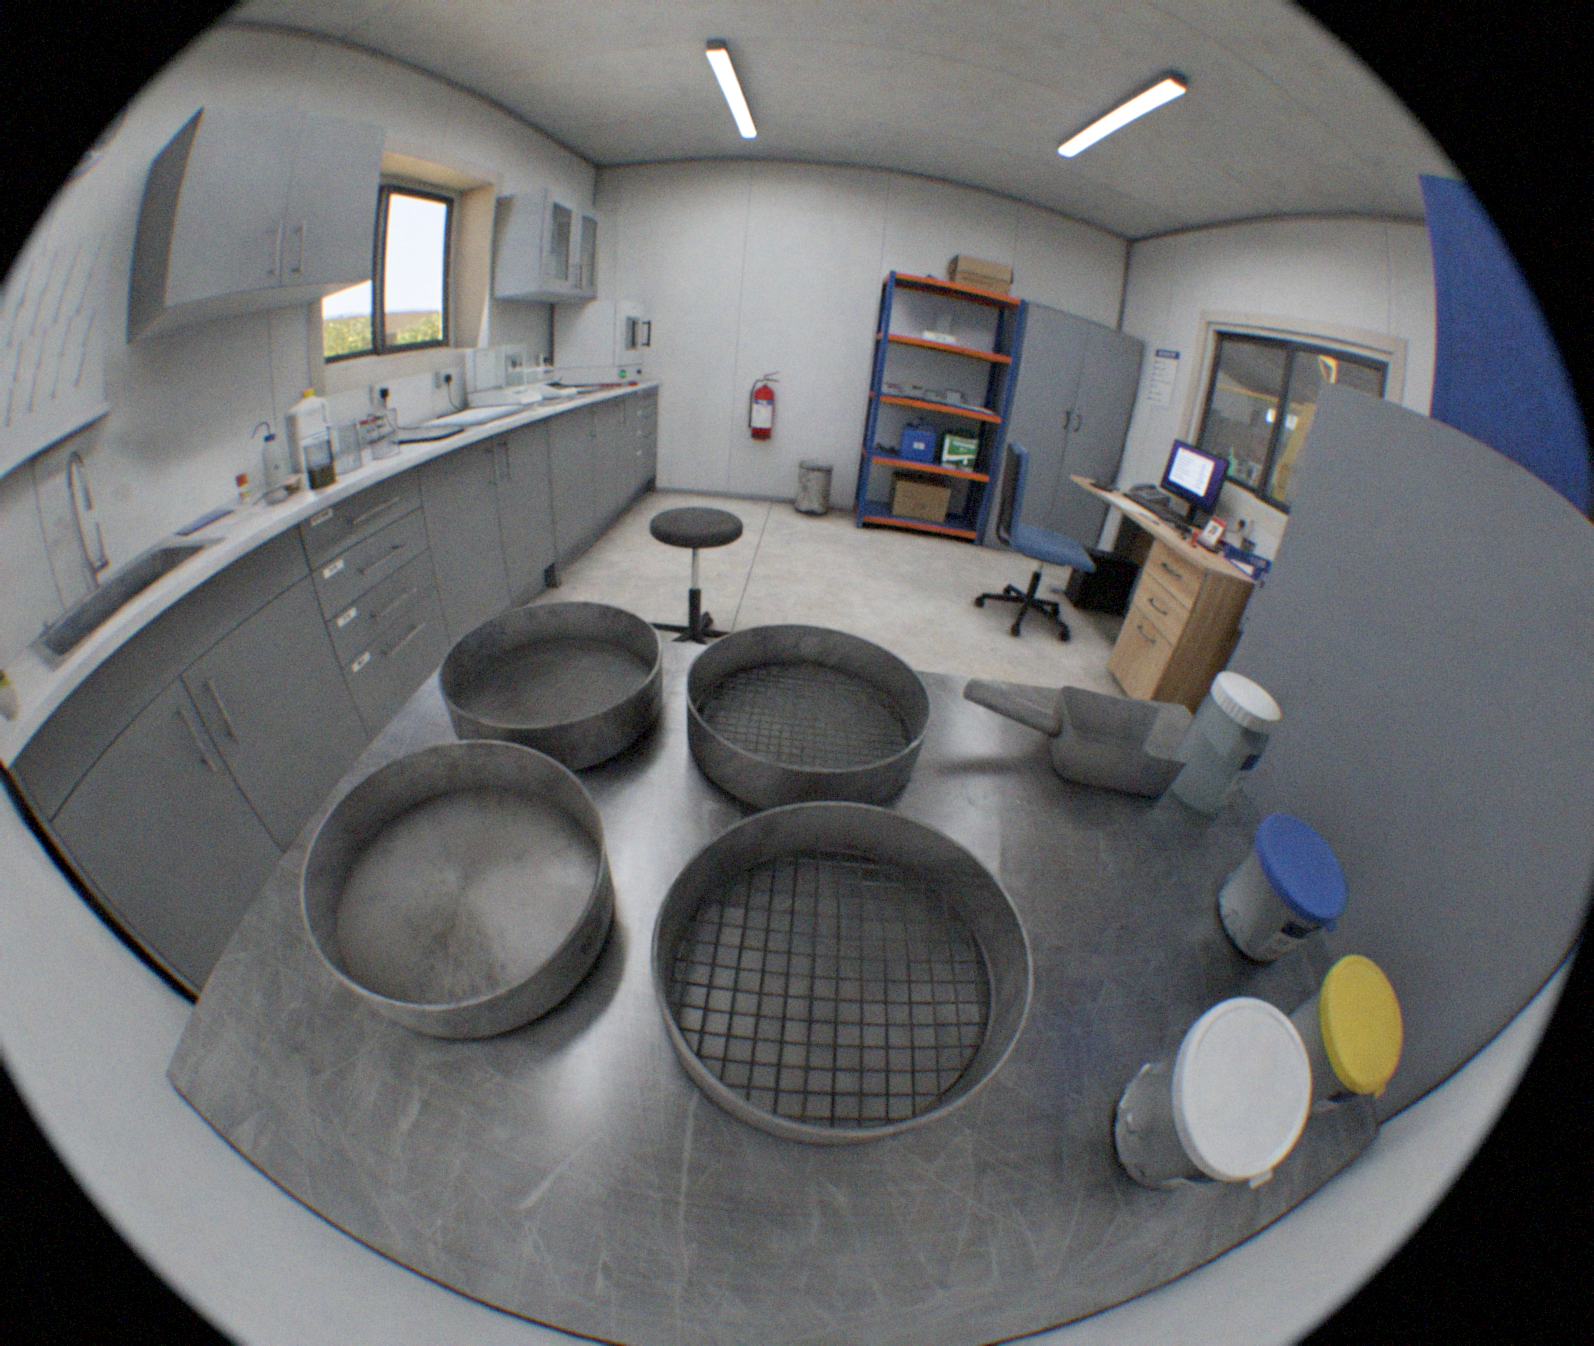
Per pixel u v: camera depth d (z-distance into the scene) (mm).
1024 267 2796
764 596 2623
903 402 3132
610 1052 236
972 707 529
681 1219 161
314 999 210
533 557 2235
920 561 3230
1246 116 493
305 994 210
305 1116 145
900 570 3068
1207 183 1165
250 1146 107
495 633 504
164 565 738
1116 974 279
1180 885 337
